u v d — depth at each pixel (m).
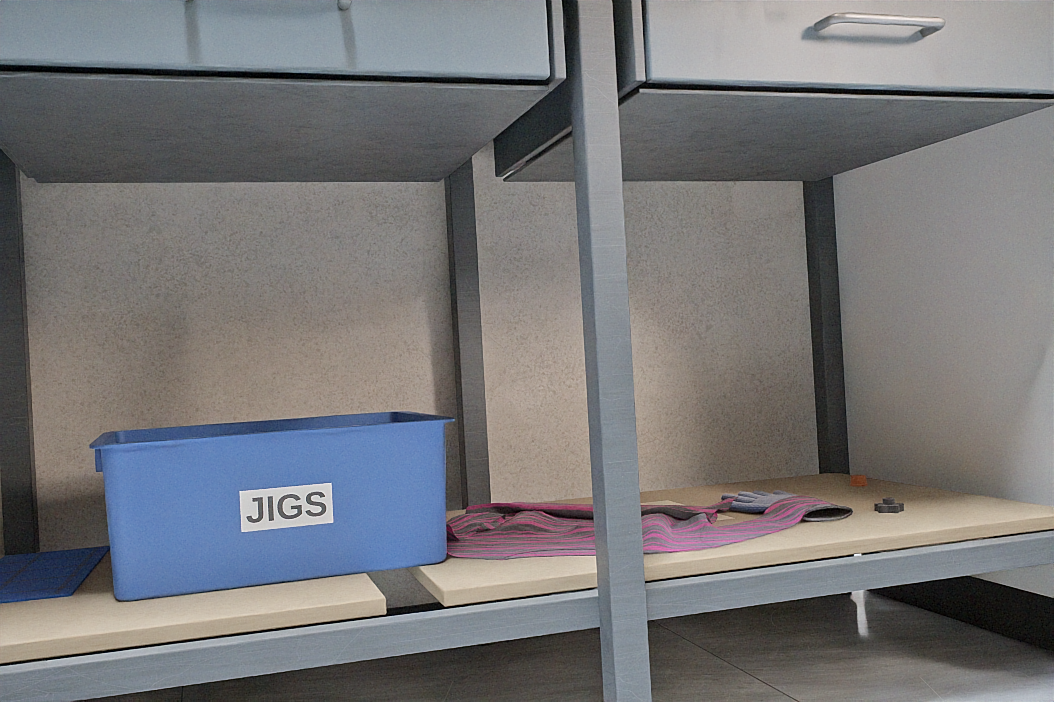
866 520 1.340
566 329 1.752
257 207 1.605
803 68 1.131
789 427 1.876
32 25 0.901
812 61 1.134
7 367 1.441
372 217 1.658
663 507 1.394
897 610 1.712
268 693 1.457
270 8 0.962
